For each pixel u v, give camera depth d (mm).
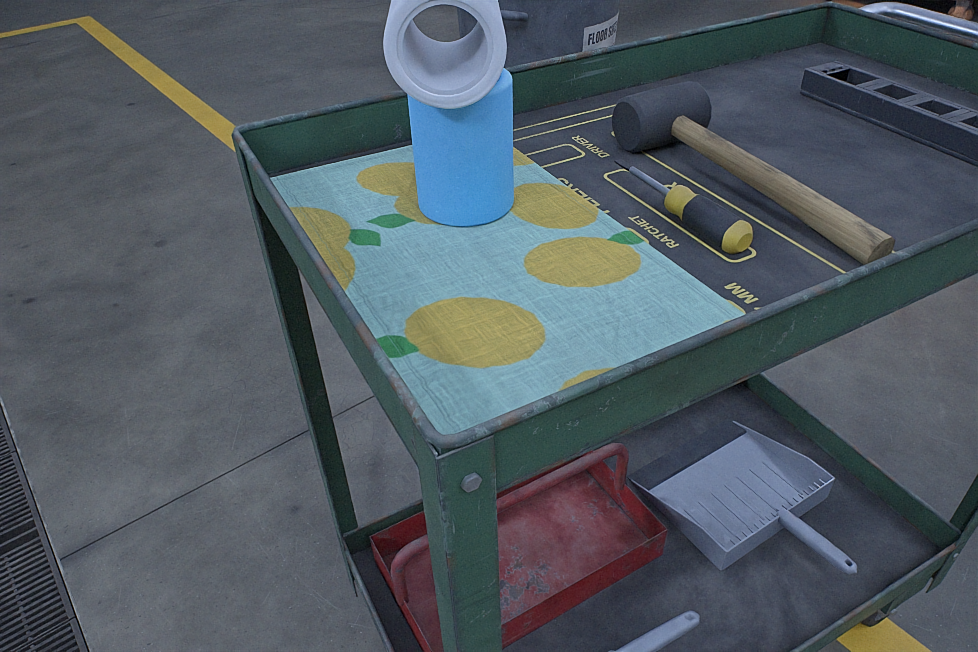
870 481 1179
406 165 724
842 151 730
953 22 904
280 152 716
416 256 592
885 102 760
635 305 533
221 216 2358
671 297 539
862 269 472
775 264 573
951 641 1182
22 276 2109
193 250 2197
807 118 797
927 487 1430
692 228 606
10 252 2216
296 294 816
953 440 1525
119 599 1280
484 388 467
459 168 590
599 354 490
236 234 2266
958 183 672
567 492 1194
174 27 4088
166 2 4532
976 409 1594
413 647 993
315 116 713
